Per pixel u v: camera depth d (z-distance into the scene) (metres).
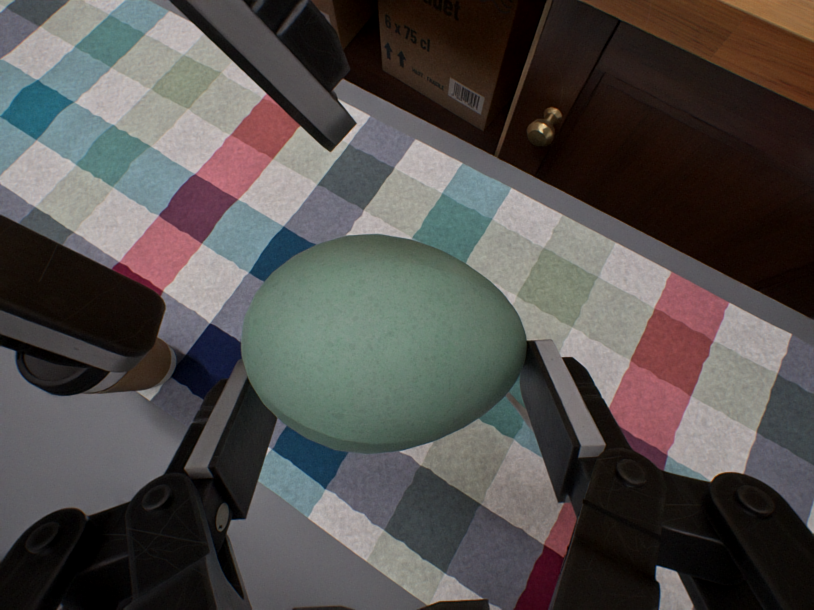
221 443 0.088
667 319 0.385
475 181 0.427
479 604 0.061
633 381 0.369
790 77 0.271
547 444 0.099
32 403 0.368
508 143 0.516
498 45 0.567
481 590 0.323
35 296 0.070
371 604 0.323
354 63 0.775
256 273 0.399
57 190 0.427
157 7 0.498
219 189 0.425
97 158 0.435
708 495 0.071
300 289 0.086
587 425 0.085
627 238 0.411
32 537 0.071
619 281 0.395
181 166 0.432
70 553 0.070
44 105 0.452
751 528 0.065
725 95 0.325
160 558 0.068
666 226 0.485
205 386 0.369
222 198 0.420
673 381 0.368
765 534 0.064
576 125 0.441
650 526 0.067
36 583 0.066
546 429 0.099
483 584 0.324
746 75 0.284
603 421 0.090
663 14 0.283
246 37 0.054
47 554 0.070
